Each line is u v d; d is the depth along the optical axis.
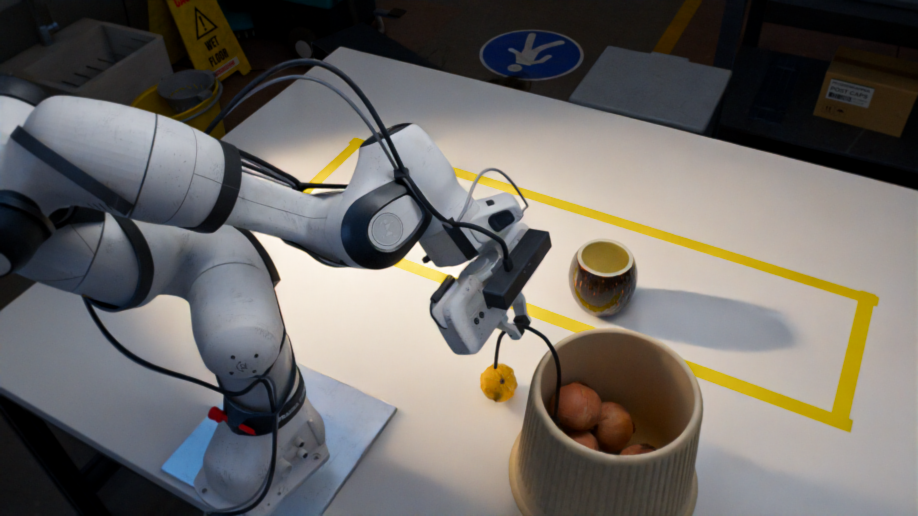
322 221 0.907
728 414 1.258
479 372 1.342
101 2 3.449
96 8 3.435
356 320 1.442
